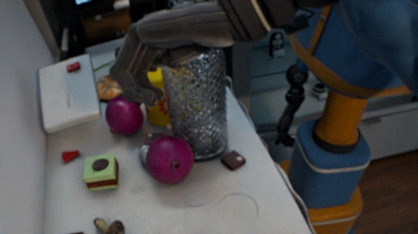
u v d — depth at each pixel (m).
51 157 0.595
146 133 0.592
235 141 0.550
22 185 0.469
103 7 0.735
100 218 0.477
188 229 0.465
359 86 0.485
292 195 0.491
